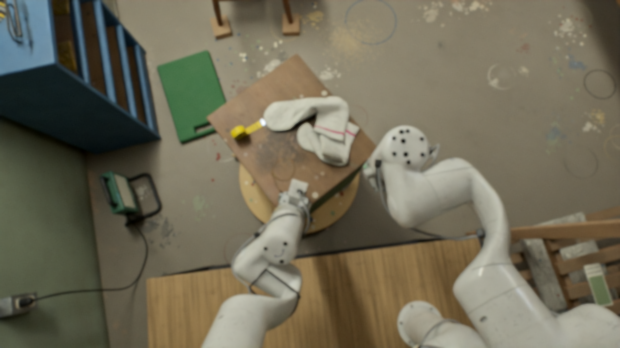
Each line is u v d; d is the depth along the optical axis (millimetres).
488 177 1696
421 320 855
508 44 1840
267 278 673
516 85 1794
